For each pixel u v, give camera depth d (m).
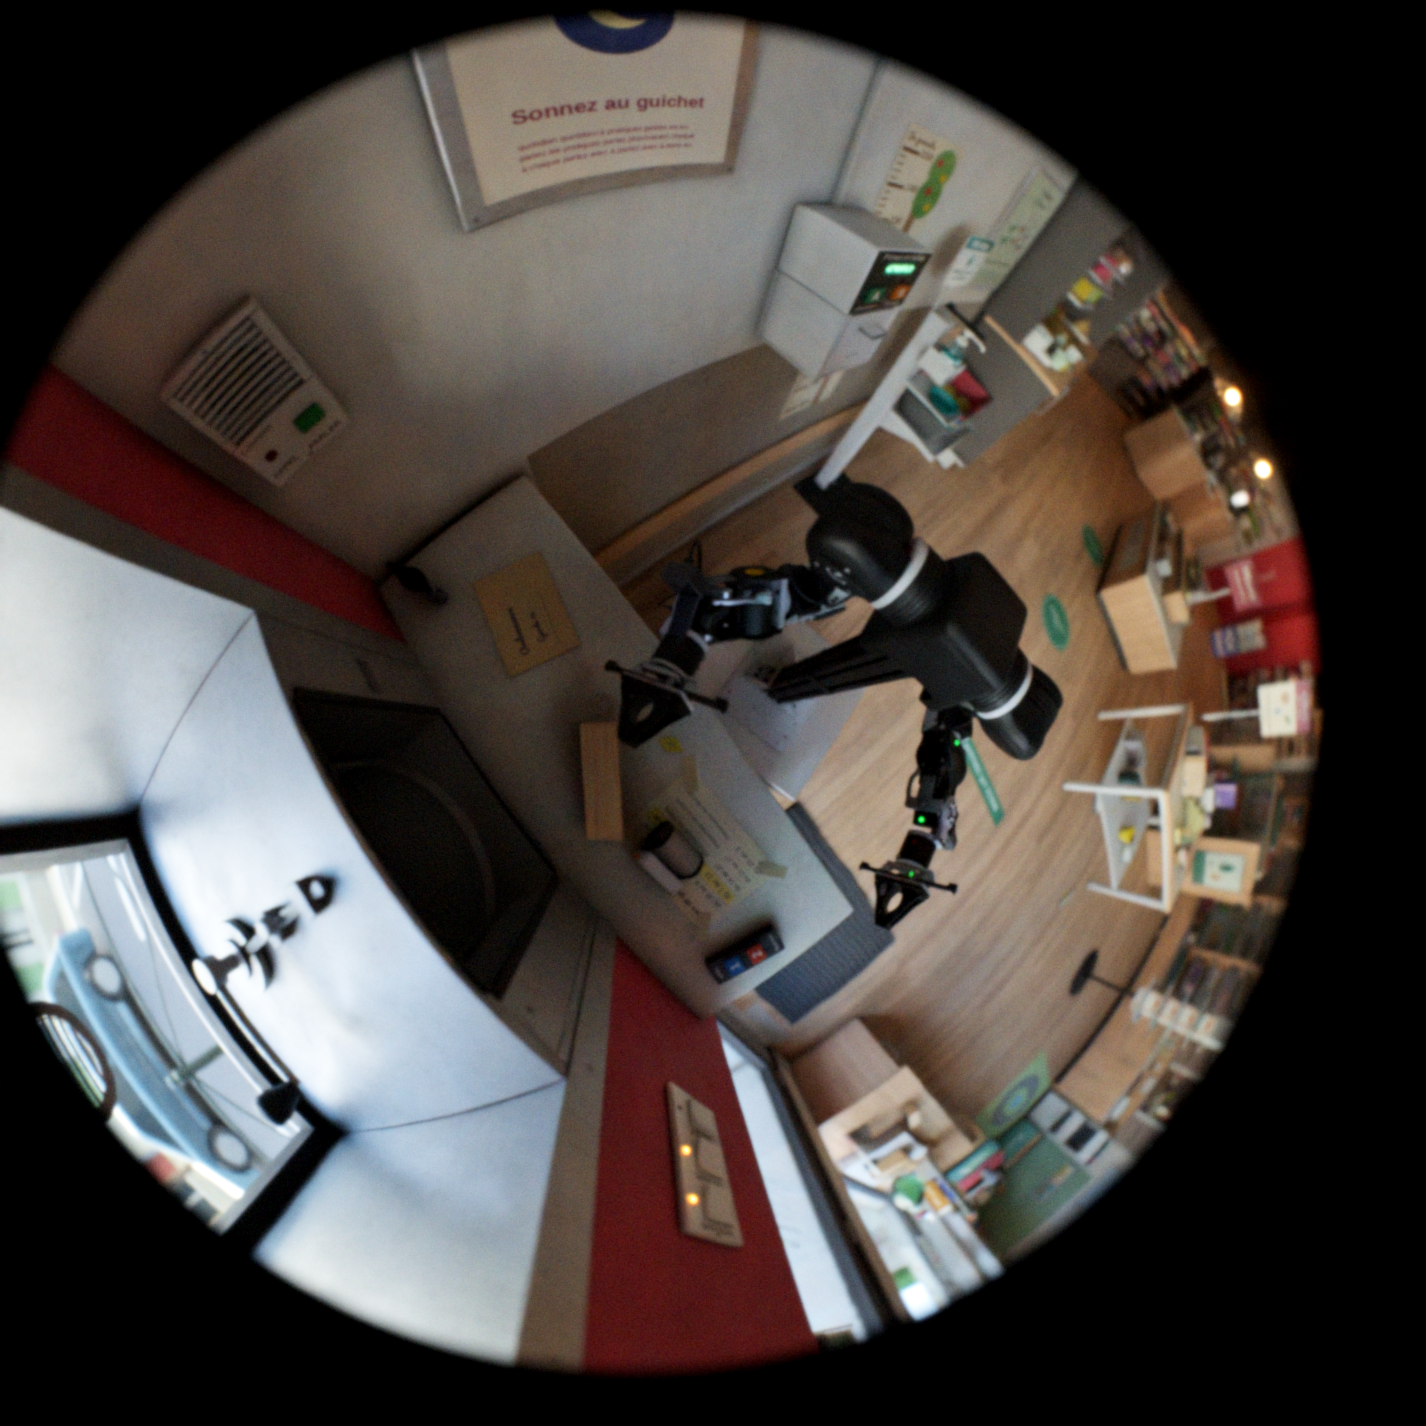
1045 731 0.352
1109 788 1.181
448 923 0.525
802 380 0.893
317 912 0.225
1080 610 1.643
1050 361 0.759
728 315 0.534
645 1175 0.175
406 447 0.439
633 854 0.585
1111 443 1.853
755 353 0.684
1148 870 1.472
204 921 0.231
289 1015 0.226
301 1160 0.133
